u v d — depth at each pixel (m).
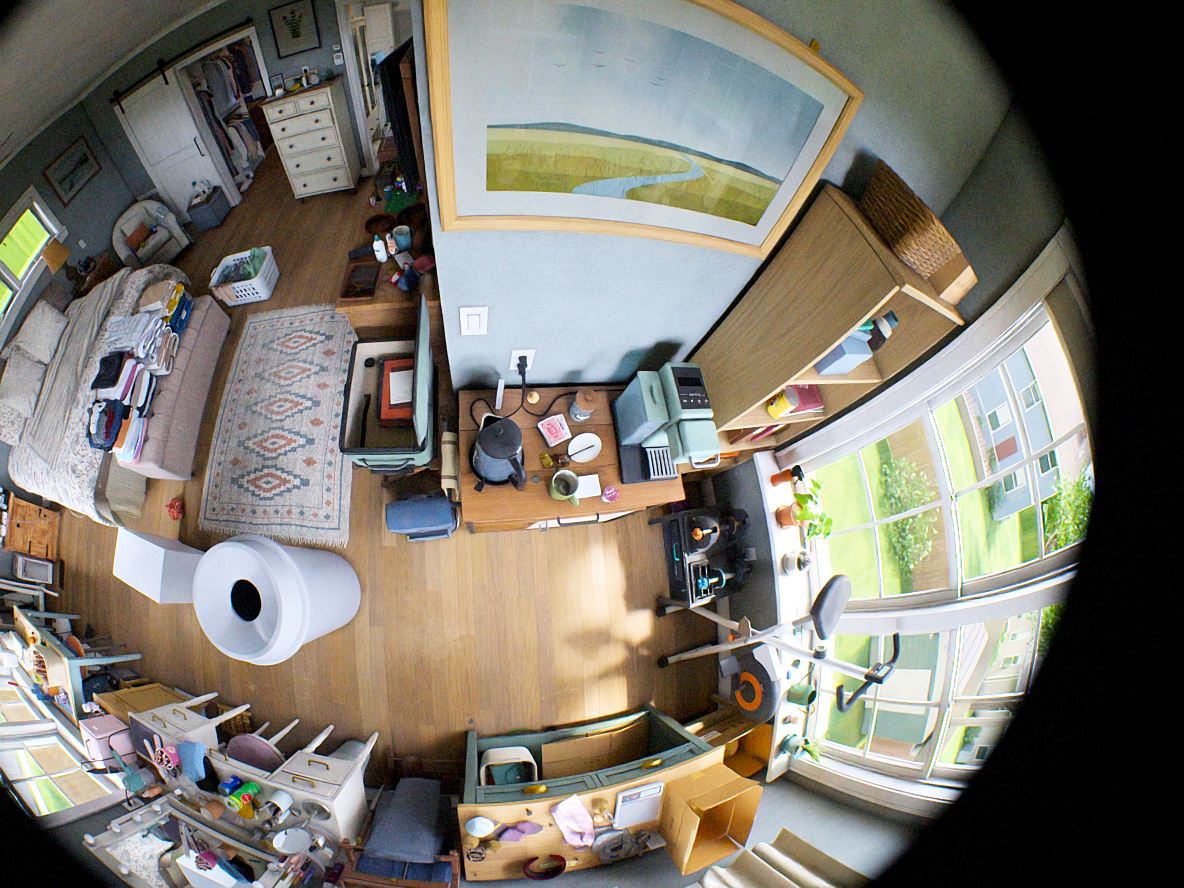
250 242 2.895
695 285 0.770
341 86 2.264
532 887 0.389
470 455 1.092
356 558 1.721
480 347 1.015
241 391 2.141
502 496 1.057
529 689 1.426
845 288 0.420
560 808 0.632
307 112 2.200
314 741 1.042
